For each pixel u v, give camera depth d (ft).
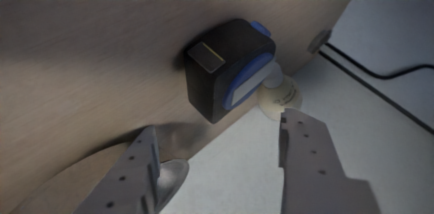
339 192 0.172
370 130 1.454
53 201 0.439
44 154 0.472
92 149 0.572
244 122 1.378
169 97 0.662
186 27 0.517
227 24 0.578
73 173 0.475
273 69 0.978
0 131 0.372
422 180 1.318
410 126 1.506
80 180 0.464
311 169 0.238
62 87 0.398
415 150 1.416
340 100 1.551
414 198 1.257
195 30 0.545
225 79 0.531
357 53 1.816
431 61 1.870
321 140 0.284
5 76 0.323
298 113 0.349
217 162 1.233
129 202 0.218
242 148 1.291
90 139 0.542
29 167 0.467
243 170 1.227
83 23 0.350
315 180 0.182
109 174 0.254
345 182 0.179
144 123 0.661
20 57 0.321
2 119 0.361
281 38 0.973
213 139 1.270
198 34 0.563
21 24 0.296
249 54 0.538
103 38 0.391
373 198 0.166
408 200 1.247
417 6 2.280
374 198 0.166
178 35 0.516
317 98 1.537
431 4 2.330
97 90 0.457
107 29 0.385
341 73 1.683
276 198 1.172
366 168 1.316
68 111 0.442
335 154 0.259
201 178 1.181
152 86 0.573
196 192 1.143
